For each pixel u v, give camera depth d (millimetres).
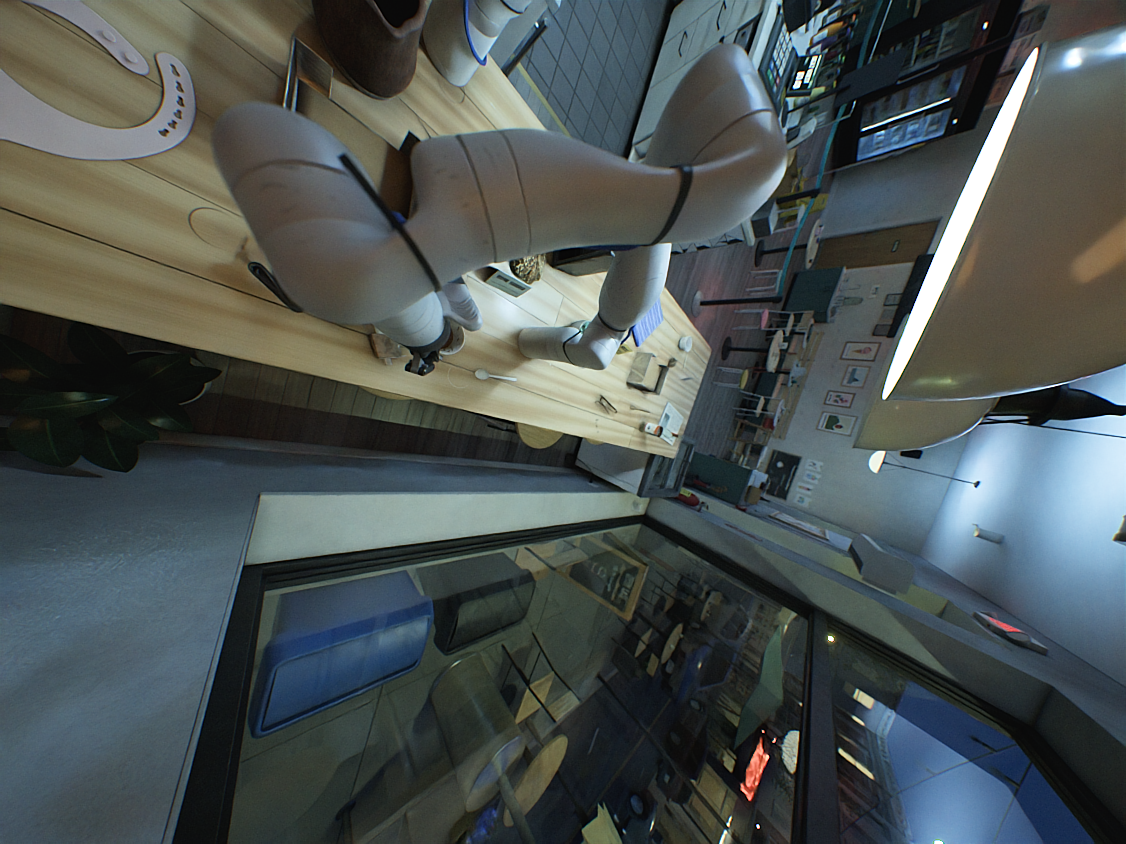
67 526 569
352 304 162
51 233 338
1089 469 2355
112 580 497
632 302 410
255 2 390
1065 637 2040
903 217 5777
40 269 340
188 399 970
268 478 961
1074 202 326
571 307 922
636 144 2063
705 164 200
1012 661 1452
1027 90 348
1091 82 321
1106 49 326
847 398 5884
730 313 4506
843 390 5957
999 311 387
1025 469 3115
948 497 4679
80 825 275
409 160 534
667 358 1449
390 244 152
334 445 1406
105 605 458
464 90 577
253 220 140
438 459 1718
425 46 520
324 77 419
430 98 544
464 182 159
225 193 414
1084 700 1265
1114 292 338
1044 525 2587
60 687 357
